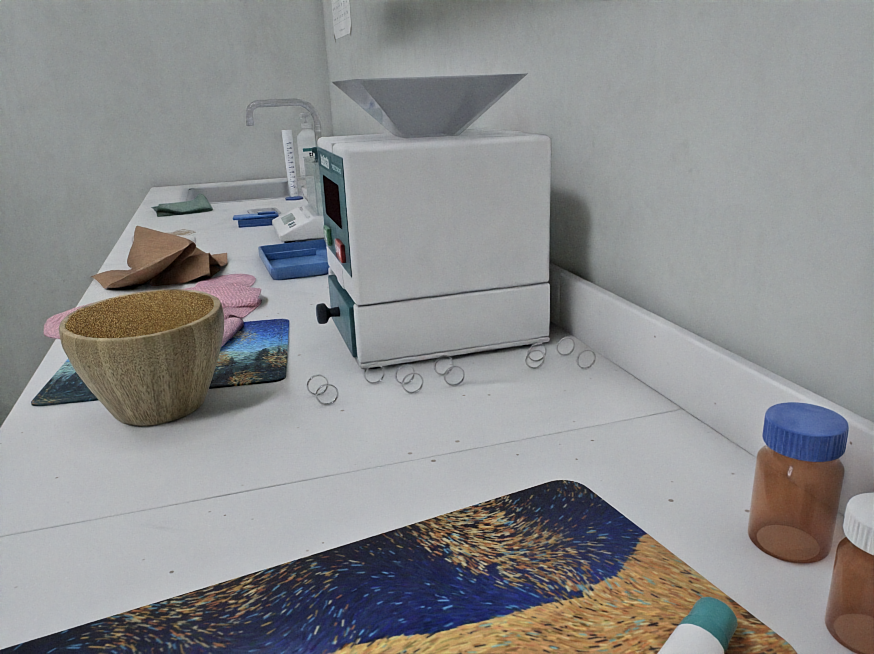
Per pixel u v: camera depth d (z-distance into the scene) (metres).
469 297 0.758
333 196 0.760
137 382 0.608
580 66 0.791
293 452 0.592
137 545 0.476
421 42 1.353
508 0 0.950
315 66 2.421
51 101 2.214
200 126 2.368
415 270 0.730
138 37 2.234
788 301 0.537
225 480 0.553
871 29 0.439
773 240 0.544
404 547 0.460
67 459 0.593
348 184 0.684
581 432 0.608
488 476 0.545
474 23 1.079
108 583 0.439
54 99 2.215
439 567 0.440
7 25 2.119
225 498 0.528
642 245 0.719
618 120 0.731
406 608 0.406
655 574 0.426
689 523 0.478
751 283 0.574
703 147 0.608
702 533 0.467
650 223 0.700
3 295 2.339
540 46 0.878
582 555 0.446
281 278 1.130
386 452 0.586
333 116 2.452
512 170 0.729
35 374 0.781
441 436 0.610
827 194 0.489
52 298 2.388
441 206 0.718
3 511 0.520
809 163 0.500
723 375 0.579
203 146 2.390
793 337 0.537
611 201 0.765
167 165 2.373
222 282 1.109
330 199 0.785
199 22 2.274
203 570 0.448
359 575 0.435
